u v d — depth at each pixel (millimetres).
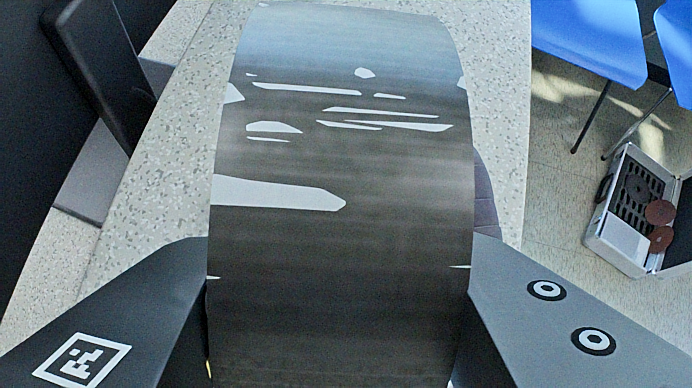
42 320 406
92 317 75
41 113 300
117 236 277
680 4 1279
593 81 1751
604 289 1405
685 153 1661
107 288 85
